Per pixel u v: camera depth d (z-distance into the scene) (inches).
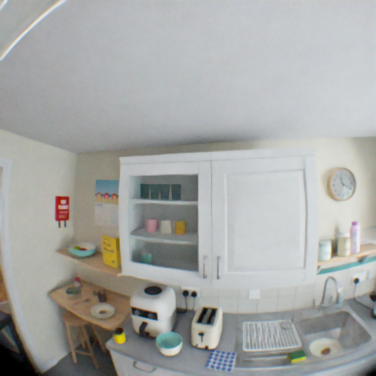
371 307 22.71
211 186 37.17
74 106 26.19
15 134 35.17
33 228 38.43
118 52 15.87
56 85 19.33
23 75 15.13
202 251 33.70
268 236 31.74
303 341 21.53
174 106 29.44
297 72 19.05
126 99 26.11
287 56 16.51
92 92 22.87
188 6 11.18
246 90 24.39
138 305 29.76
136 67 18.81
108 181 56.31
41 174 44.94
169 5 10.97
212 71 20.31
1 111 21.95
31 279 31.61
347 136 42.46
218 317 29.84
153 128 39.44
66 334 33.65
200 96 26.36
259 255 31.19
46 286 36.00
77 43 13.24
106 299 41.18
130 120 34.39
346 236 36.81
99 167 58.59
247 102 27.95
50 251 42.71
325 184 42.07
